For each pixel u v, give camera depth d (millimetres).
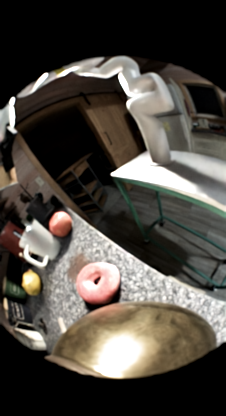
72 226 328
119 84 651
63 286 184
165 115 796
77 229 303
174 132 938
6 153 65
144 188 1794
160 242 1053
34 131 961
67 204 1190
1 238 177
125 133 1383
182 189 235
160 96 117
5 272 217
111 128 1167
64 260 240
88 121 966
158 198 847
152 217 1316
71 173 1270
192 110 678
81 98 601
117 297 135
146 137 289
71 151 2945
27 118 309
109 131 1171
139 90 135
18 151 480
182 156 349
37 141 1581
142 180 347
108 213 1762
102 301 120
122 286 146
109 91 750
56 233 267
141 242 1157
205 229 872
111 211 1762
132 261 171
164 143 285
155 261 943
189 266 607
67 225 284
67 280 192
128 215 1528
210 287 497
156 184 306
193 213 1065
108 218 1677
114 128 1201
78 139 2910
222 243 668
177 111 619
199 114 682
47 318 117
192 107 631
